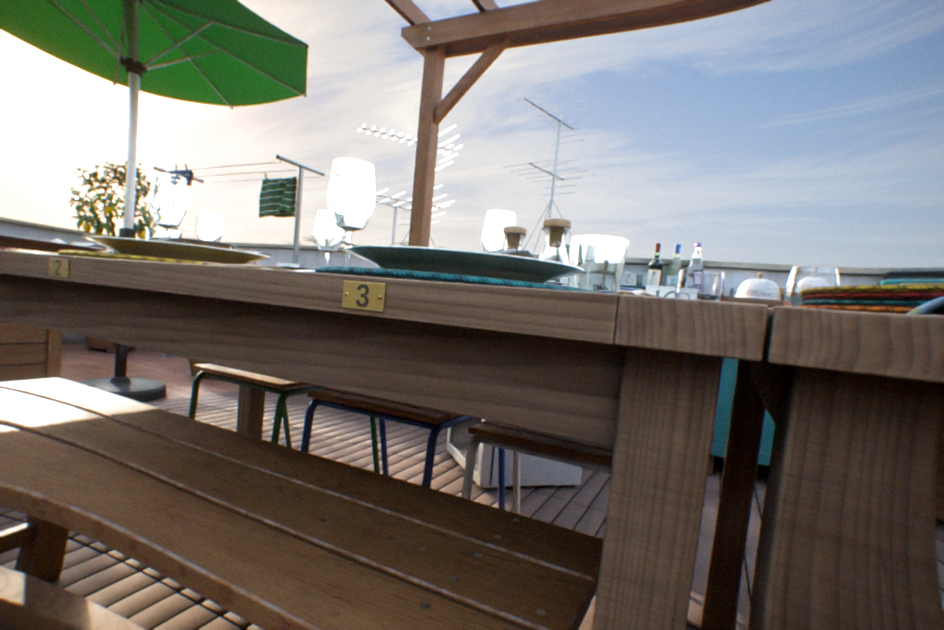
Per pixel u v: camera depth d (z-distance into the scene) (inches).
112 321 28.27
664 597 14.16
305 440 53.32
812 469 12.50
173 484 27.12
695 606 50.70
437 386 18.46
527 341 16.81
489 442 44.53
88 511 22.94
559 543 24.21
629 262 118.08
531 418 16.79
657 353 14.18
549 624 17.79
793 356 11.18
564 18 115.41
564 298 13.57
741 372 43.79
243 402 73.01
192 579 19.31
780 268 104.06
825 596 12.50
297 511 25.07
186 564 19.49
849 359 10.71
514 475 59.63
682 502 13.93
